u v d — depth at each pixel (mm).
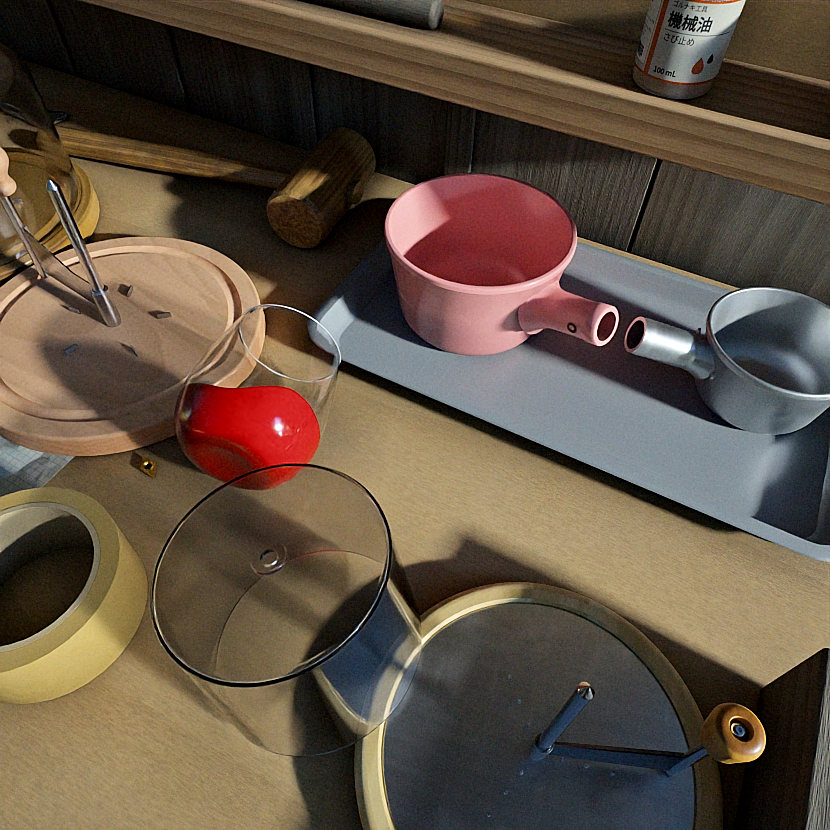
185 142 698
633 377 491
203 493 426
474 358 500
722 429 461
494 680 340
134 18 695
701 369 443
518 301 443
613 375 491
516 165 597
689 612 381
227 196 636
